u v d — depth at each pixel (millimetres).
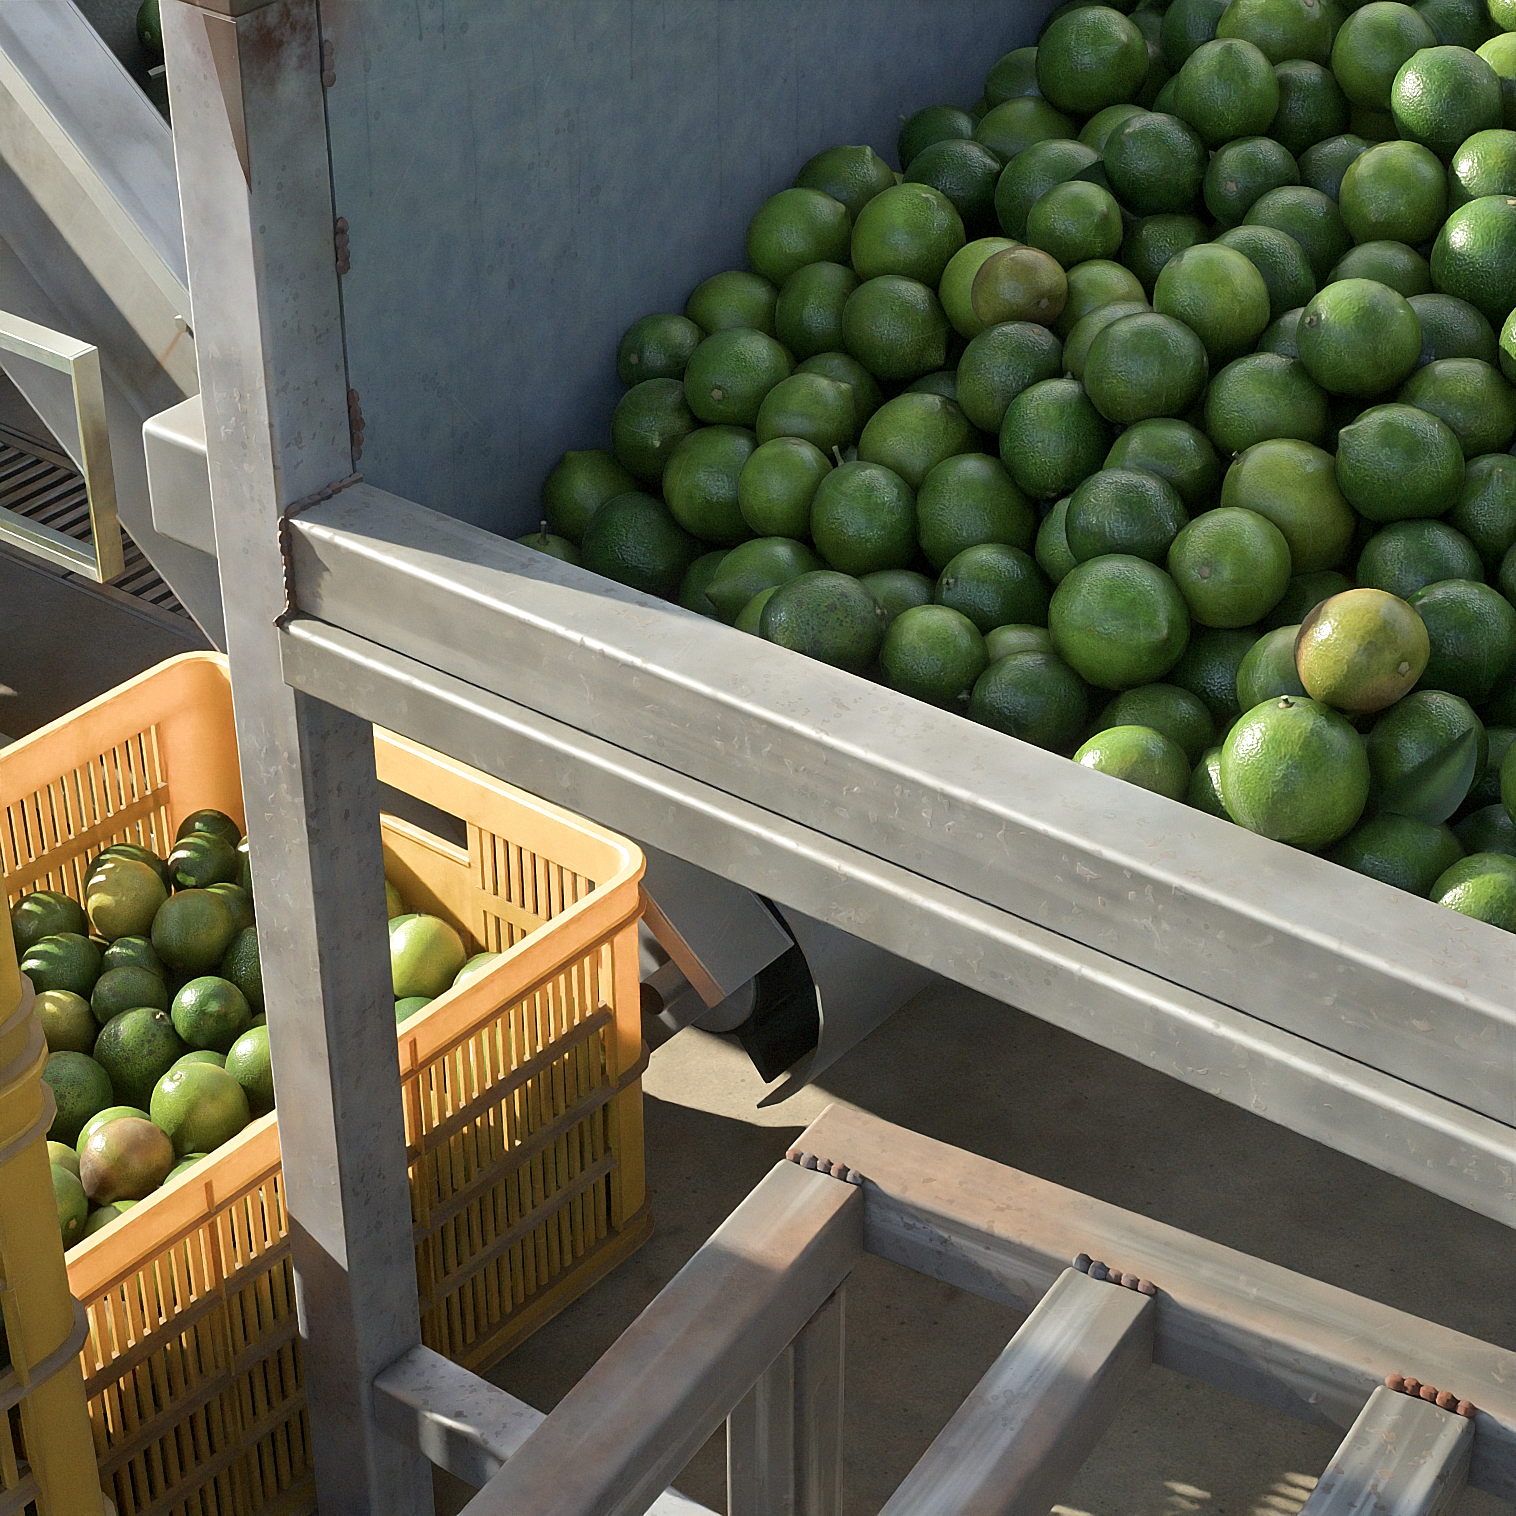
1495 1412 1218
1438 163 1562
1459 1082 1228
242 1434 1896
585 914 1989
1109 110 1706
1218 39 1635
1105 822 1306
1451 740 1299
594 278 1651
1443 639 1349
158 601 2939
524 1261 2088
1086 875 1301
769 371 1602
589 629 1434
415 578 1481
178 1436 1863
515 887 2134
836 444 1584
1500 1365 1239
